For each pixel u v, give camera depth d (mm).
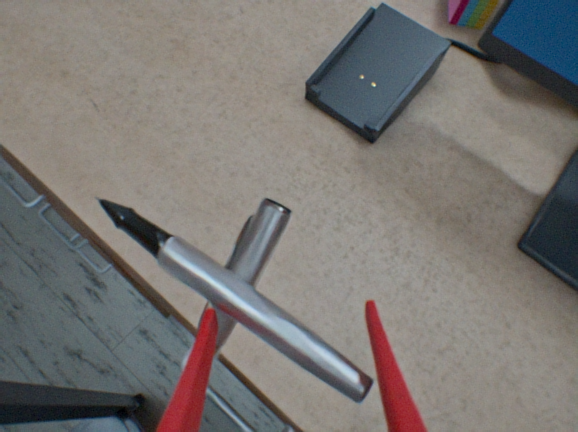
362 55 457
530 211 426
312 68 484
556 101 499
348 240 391
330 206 406
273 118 446
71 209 379
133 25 486
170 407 116
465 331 364
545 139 471
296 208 401
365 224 401
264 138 434
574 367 359
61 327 1219
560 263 389
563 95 359
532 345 364
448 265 390
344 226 398
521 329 370
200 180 404
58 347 1194
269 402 352
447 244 400
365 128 429
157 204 389
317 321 355
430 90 487
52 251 1315
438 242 400
